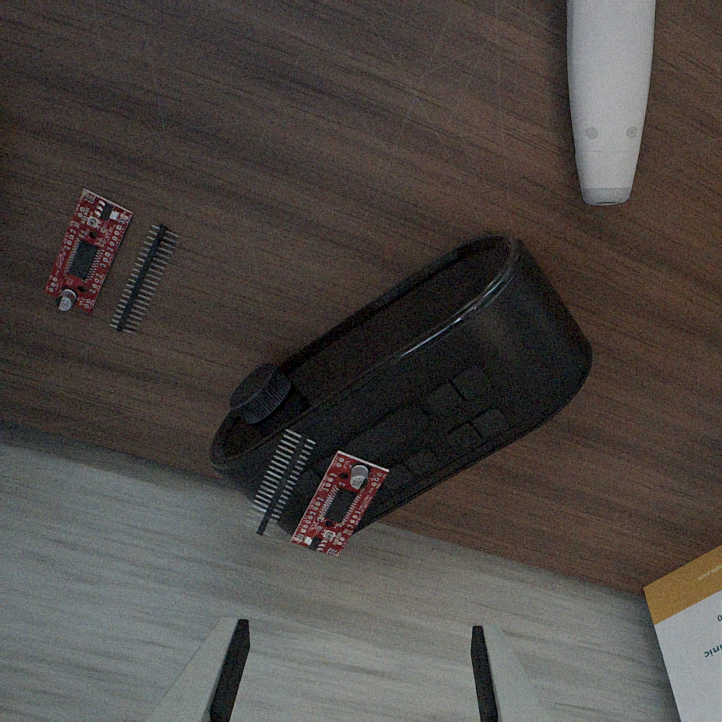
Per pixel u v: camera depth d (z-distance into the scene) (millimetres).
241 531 376
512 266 266
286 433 284
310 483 298
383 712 345
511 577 450
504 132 275
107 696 286
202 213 279
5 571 297
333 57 247
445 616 404
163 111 249
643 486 407
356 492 303
